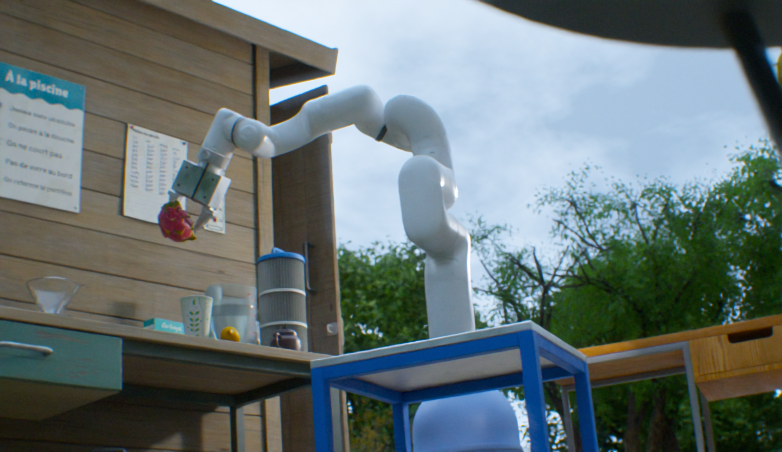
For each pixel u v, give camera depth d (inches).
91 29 110.57
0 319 72.82
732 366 128.32
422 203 77.70
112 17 113.33
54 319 75.80
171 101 116.79
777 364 126.30
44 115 102.65
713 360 129.46
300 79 137.37
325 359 74.12
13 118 99.64
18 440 90.58
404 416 85.88
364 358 72.82
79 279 100.86
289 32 127.10
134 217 107.91
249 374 98.19
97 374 77.40
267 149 88.20
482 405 157.89
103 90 109.70
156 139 113.25
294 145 90.14
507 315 829.16
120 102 111.07
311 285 126.18
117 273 104.54
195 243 113.67
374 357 72.56
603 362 135.71
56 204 100.95
